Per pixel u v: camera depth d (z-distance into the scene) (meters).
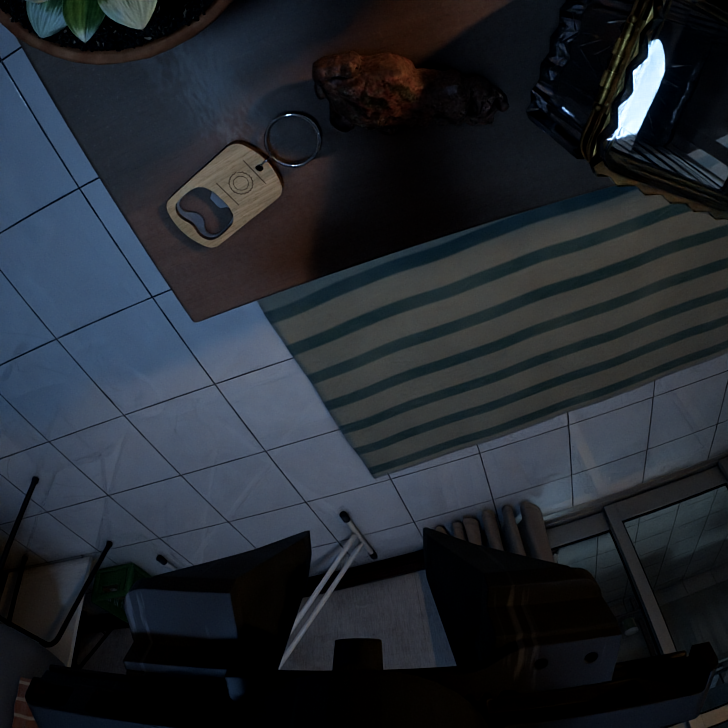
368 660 0.095
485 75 0.254
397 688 0.090
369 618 1.939
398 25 0.233
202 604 0.116
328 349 1.312
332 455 1.601
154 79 0.235
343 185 0.290
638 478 1.931
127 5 0.119
